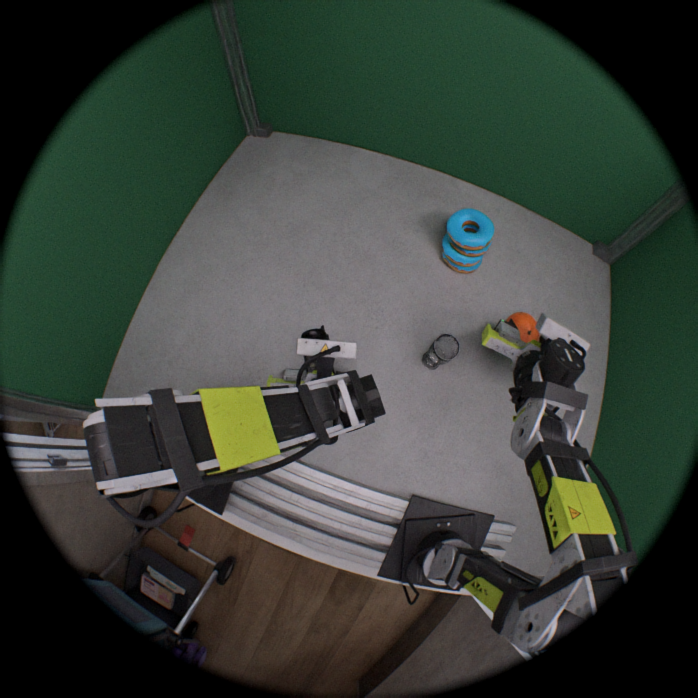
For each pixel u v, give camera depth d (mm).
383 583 1198
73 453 777
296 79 636
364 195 781
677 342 412
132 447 174
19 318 332
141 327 683
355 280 717
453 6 335
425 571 443
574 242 767
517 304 710
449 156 744
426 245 744
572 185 627
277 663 1021
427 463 617
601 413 632
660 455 373
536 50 352
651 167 419
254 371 662
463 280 722
